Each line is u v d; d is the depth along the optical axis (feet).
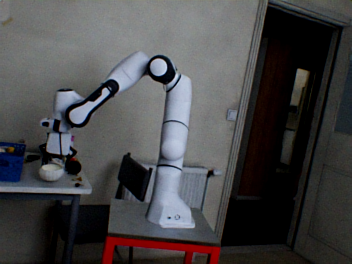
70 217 5.113
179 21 7.394
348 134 8.795
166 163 4.750
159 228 4.502
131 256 5.976
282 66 13.846
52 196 4.953
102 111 7.070
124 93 7.190
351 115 8.818
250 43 8.224
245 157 13.983
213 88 8.037
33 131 6.597
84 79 6.807
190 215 4.760
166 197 4.631
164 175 4.603
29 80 6.405
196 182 7.936
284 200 15.468
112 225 4.345
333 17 9.057
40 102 6.553
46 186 4.793
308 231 9.620
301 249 9.747
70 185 5.013
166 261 8.189
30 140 6.605
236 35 8.028
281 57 13.743
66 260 5.187
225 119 8.330
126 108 7.267
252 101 13.935
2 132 6.380
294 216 10.303
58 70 6.580
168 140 4.341
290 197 15.586
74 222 5.127
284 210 14.049
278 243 10.463
